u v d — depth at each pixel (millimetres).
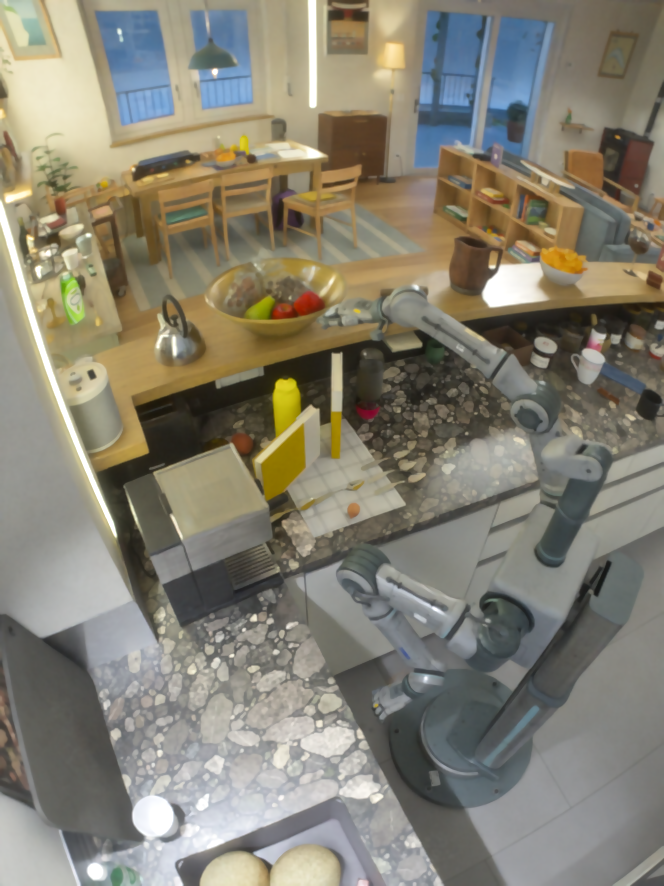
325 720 1207
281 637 1304
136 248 4184
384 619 1231
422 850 1069
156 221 3556
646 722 2154
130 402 1316
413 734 2073
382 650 2117
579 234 3534
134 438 1248
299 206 3677
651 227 4175
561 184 3234
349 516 1488
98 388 1098
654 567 2565
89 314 1971
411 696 1403
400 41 3883
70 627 1092
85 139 3610
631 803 1976
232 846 1130
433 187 5182
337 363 1452
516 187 3555
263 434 1639
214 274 3836
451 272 1592
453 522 1595
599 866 1849
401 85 4285
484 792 1963
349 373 1801
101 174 3978
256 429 1649
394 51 3801
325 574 1514
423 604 1113
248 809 1101
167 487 1148
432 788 1969
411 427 1674
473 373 1833
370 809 1111
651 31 4573
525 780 2033
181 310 1272
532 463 1621
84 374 1119
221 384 1611
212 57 2806
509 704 1598
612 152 5384
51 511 846
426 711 2064
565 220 3379
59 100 3272
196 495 1138
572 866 1854
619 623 1052
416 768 2006
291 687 1243
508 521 1813
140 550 1415
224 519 1108
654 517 2377
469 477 1578
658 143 5102
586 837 1912
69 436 925
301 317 1305
